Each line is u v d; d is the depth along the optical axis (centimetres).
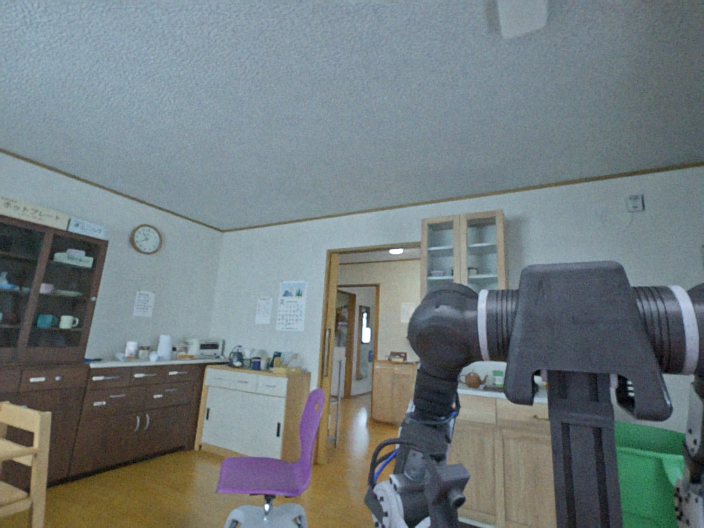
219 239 428.1
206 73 170.6
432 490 33.8
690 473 40.0
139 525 201.9
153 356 308.1
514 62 154.8
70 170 285.9
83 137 234.5
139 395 293.9
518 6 120.4
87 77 177.5
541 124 196.8
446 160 240.8
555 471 38.1
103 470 272.2
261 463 174.3
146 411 298.4
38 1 136.8
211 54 158.7
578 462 37.3
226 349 389.6
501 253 243.0
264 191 308.6
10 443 138.2
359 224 341.7
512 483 203.9
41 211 251.5
